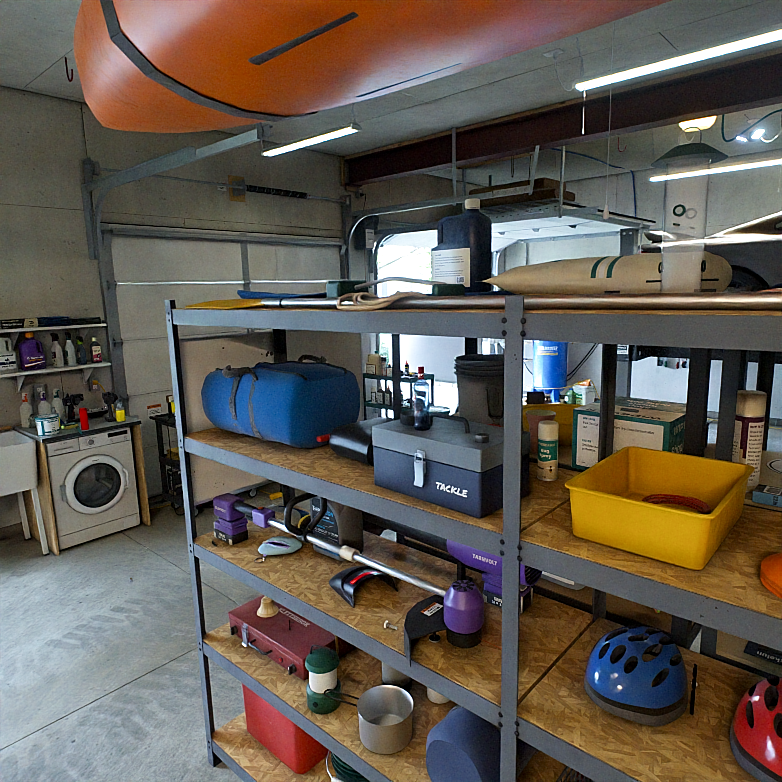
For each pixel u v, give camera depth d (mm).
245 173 5687
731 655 1385
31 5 3007
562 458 1655
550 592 1697
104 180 4376
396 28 1009
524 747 1449
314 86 1275
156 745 2371
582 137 4793
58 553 4136
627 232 5083
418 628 1399
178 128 1684
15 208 4271
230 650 2099
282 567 1883
